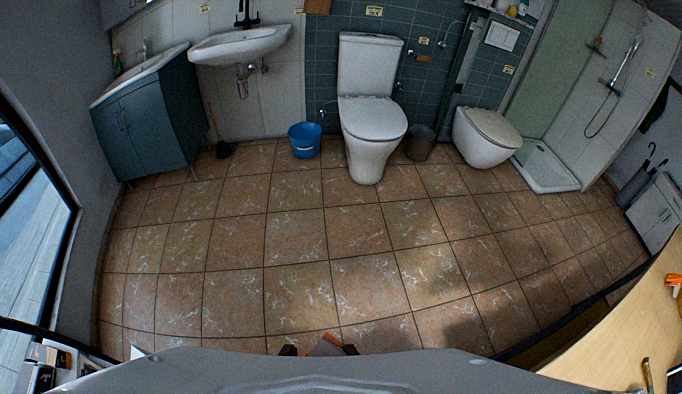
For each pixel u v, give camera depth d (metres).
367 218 1.317
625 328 0.251
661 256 0.405
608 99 1.625
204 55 0.660
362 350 0.872
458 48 1.452
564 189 1.965
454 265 1.244
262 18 0.915
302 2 0.935
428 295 1.103
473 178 1.774
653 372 0.192
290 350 0.098
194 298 0.773
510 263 1.331
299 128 1.502
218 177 1.238
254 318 0.828
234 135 1.430
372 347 0.889
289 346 0.105
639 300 0.293
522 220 1.600
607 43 1.420
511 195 1.755
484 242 1.393
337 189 1.404
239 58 0.795
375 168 1.366
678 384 0.131
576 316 0.907
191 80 0.919
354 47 1.127
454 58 1.513
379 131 1.102
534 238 1.515
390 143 1.153
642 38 0.985
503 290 1.202
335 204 1.329
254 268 0.971
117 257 0.641
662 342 0.234
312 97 1.453
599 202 2.104
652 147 1.820
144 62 0.585
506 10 1.134
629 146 2.136
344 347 0.118
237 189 1.222
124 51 0.416
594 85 1.728
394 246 1.241
